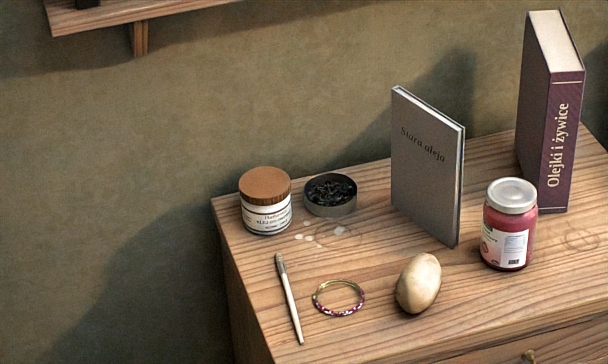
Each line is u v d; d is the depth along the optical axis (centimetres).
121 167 163.9
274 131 168.1
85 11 139.9
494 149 175.2
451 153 148.4
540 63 153.3
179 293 181.9
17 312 174.4
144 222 171.2
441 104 174.5
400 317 148.6
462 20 166.1
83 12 139.7
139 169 165.0
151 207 169.8
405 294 145.8
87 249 171.0
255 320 151.4
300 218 164.8
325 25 159.6
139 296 179.8
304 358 143.8
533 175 162.2
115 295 178.2
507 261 152.3
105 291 177.1
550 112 151.7
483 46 170.1
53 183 162.0
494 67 173.2
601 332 155.8
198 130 164.0
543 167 157.6
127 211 169.0
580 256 155.8
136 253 174.3
